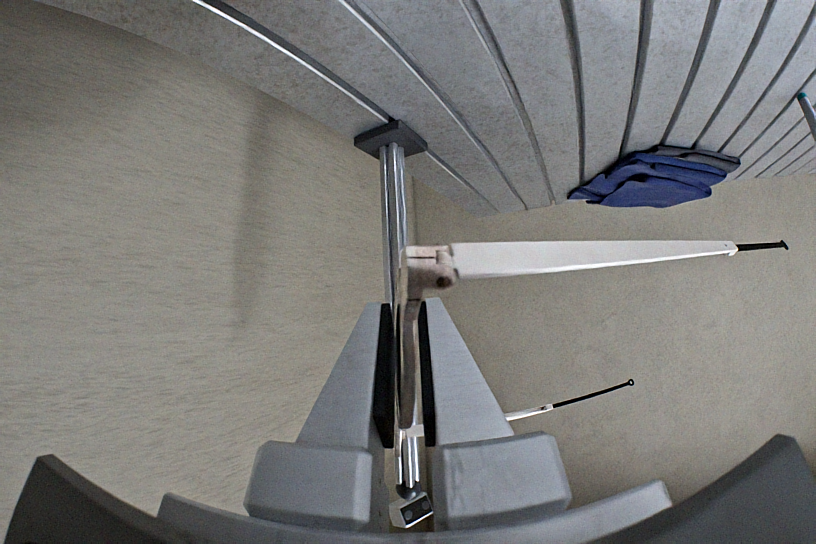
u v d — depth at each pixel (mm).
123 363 331
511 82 239
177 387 405
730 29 96
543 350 940
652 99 214
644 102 221
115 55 305
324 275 766
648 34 139
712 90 170
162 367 389
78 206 287
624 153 338
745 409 516
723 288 632
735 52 113
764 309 530
